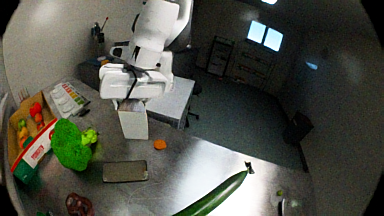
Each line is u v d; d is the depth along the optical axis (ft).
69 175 0.598
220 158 1.219
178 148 1.230
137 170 0.905
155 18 0.599
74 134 0.619
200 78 10.971
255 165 1.193
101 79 0.732
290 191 0.880
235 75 11.868
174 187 0.884
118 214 0.557
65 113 1.087
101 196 0.617
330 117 3.386
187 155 1.182
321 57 4.375
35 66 0.982
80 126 1.070
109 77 0.732
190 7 0.954
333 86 3.318
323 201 1.688
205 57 12.352
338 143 2.353
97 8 2.070
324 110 4.007
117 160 0.939
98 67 2.455
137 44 0.685
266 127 6.898
